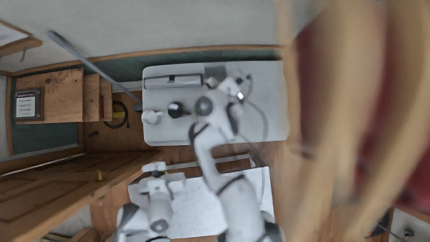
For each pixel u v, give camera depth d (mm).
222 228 1240
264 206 1240
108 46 855
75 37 700
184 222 1240
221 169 1885
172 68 1148
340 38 112
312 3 566
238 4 591
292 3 575
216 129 660
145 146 1885
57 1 442
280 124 1148
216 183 605
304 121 674
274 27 767
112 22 635
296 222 187
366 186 187
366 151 343
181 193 1240
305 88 638
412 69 126
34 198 628
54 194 696
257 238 554
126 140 1885
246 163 1885
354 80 106
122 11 573
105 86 1400
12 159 1006
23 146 1111
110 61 1058
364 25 94
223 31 804
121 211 679
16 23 481
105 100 1400
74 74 1040
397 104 147
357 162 377
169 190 790
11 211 483
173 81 1041
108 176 991
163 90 1148
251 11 637
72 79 1040
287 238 209
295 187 1886
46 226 453
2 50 604
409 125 133
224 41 921
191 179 1240
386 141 161
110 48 884
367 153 337
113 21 629
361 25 95
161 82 1065
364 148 352
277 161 1886
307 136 642
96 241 1825
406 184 234
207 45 966
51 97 1040
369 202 178
